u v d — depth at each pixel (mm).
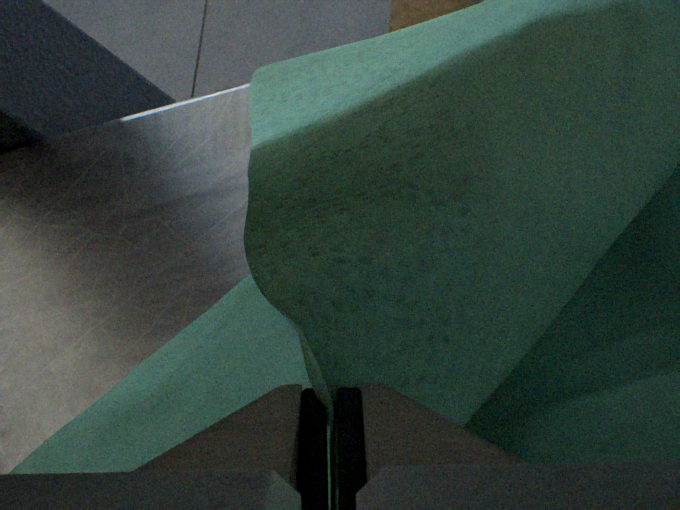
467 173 182
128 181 320
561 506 93
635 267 250
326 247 169
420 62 233
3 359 319
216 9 1752
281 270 165
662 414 224
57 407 307
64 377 309
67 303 316
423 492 95
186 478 98
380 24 1619
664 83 200
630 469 98
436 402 170
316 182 192
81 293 315
